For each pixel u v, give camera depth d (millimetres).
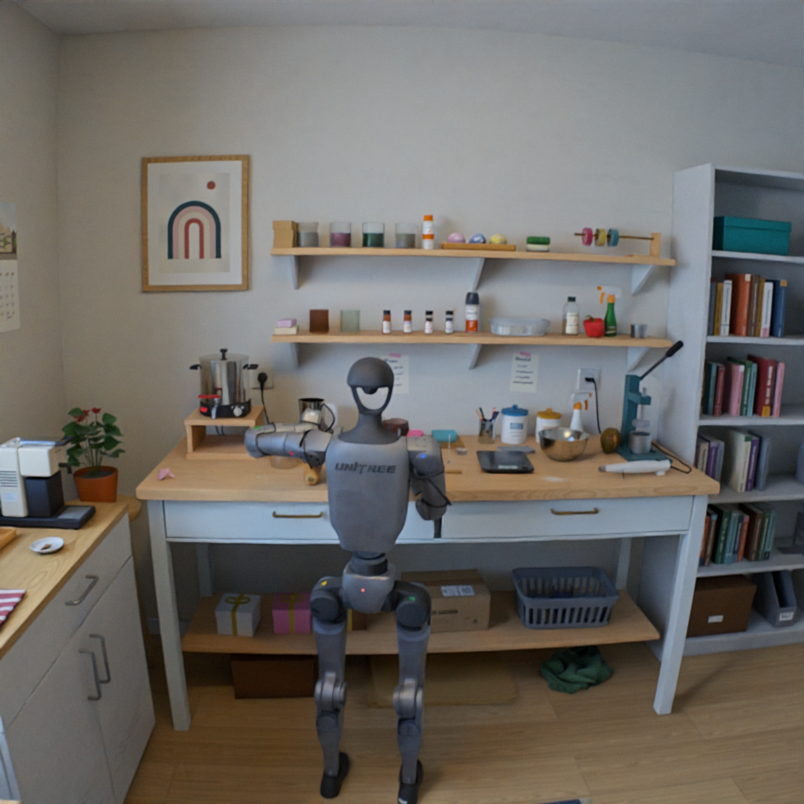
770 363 2407
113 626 1734
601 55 2376
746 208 2506
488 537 2054
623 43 2370
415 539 2035
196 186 2368
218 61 2300
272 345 2524
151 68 2287
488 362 2587
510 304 2548
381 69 2345
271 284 2478
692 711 2236
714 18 2020
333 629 1806
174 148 2354
